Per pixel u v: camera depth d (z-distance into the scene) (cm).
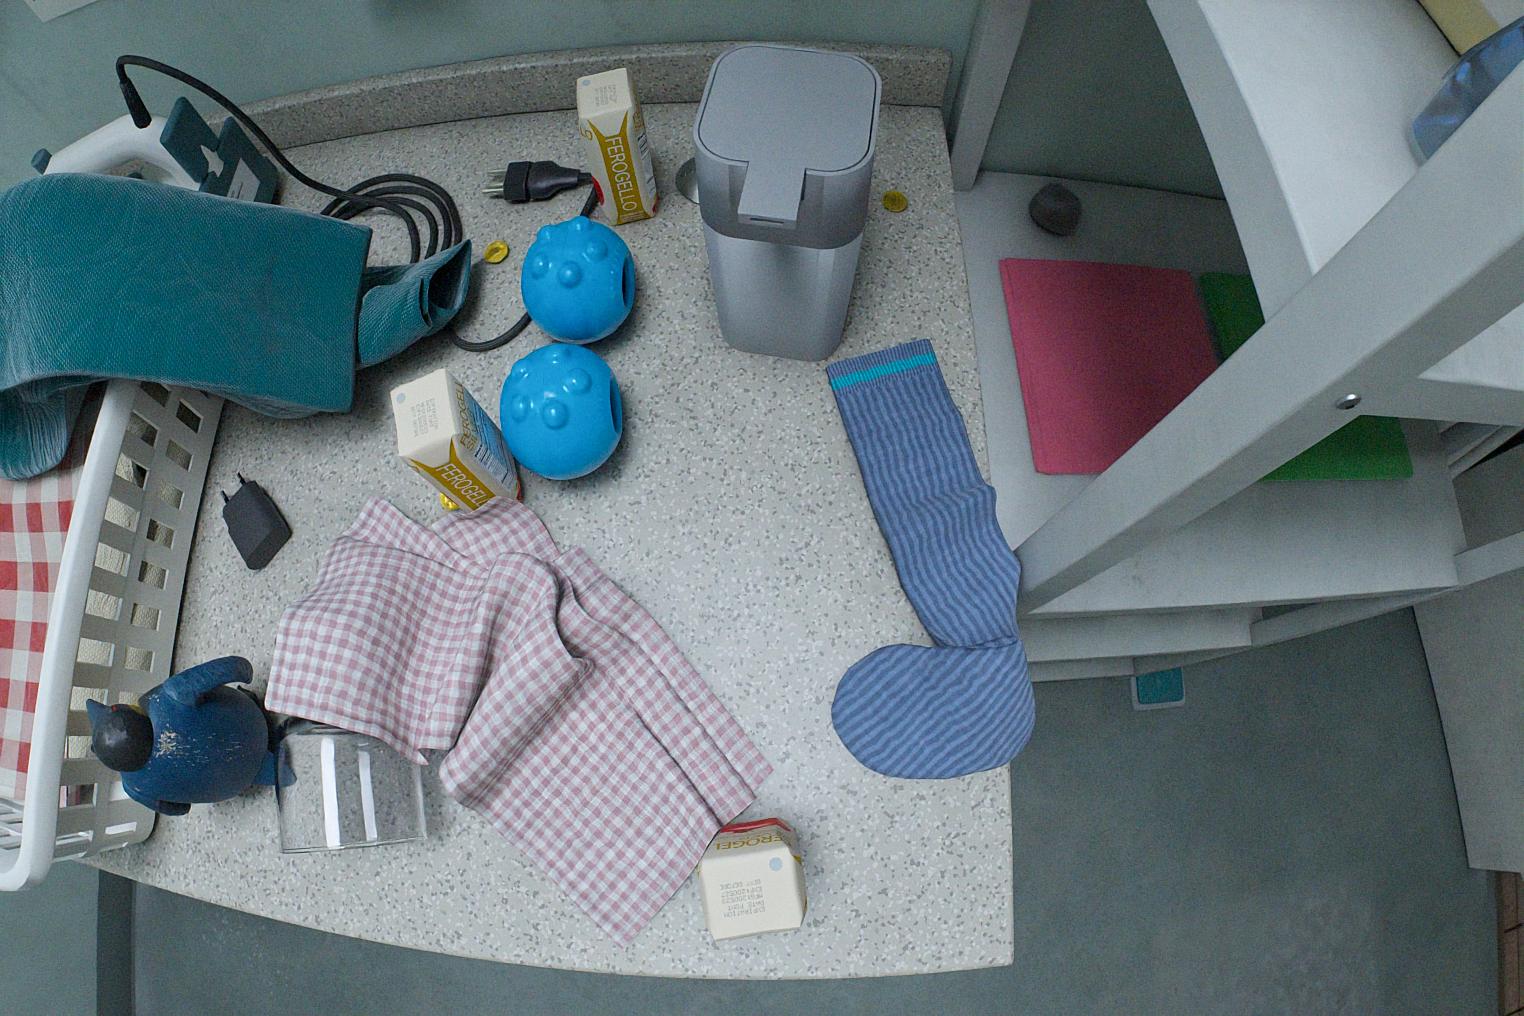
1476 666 113.6
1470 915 110.0
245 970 105.4
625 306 43.8
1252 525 52.0
